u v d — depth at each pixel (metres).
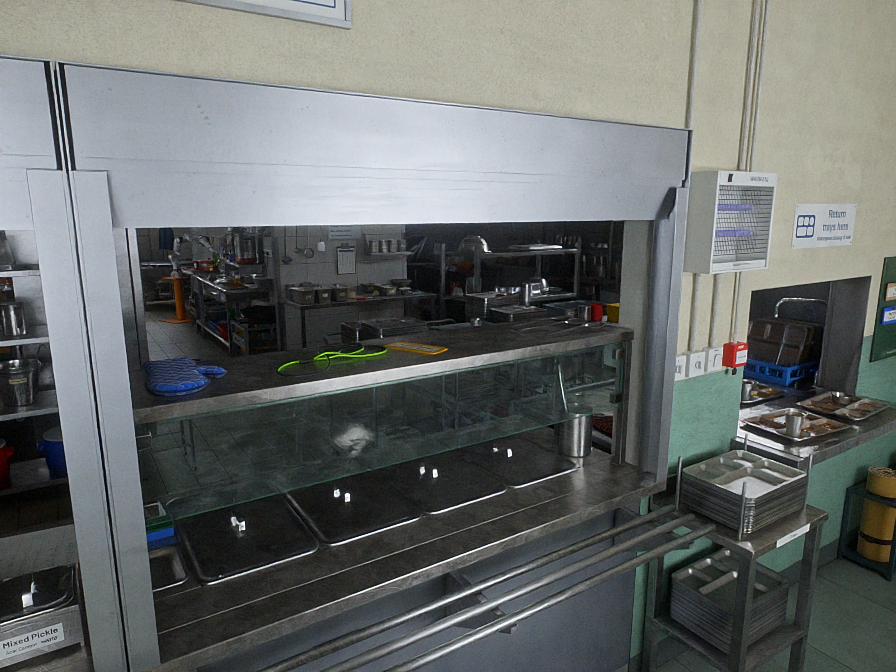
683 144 1.859
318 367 1.627
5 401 3.715
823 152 2.471
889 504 2.972
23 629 1.226
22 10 1.028
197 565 1.579
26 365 3.874
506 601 1.588
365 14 1.349
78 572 1.549
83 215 1.036
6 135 0.972
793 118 2.315
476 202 1.526
